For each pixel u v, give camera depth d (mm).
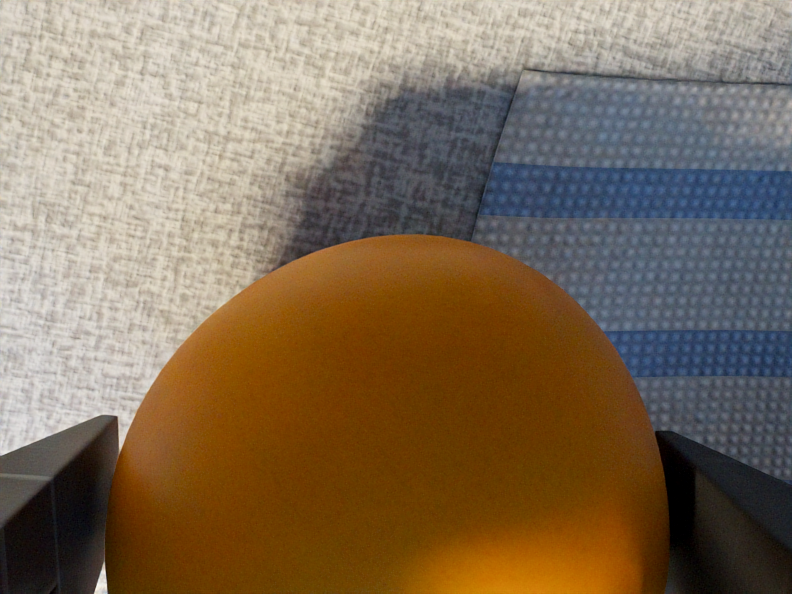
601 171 135
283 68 123
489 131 131
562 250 137
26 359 128
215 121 124
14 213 122
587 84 130
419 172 131
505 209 134
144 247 127
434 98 128
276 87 124
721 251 142
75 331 128
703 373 148
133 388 132
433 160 131
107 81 120
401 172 130
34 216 123
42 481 98
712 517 103
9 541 91
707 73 134
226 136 124
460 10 125
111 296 128
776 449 155
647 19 130
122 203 125
